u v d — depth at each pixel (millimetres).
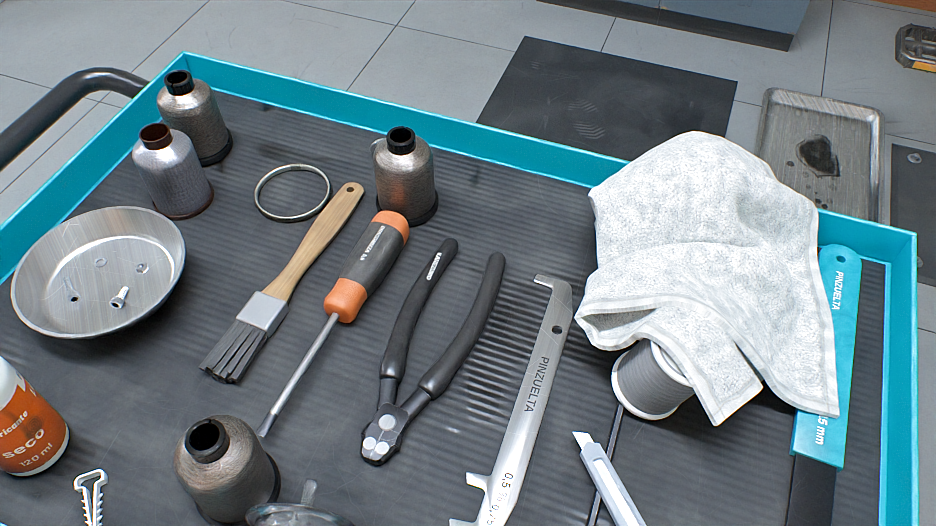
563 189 615
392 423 468
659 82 1994
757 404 488
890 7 2223
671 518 440
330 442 473
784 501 446
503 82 1999
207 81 703
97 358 514
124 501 449
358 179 624
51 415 450
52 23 2201
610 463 448
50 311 521
